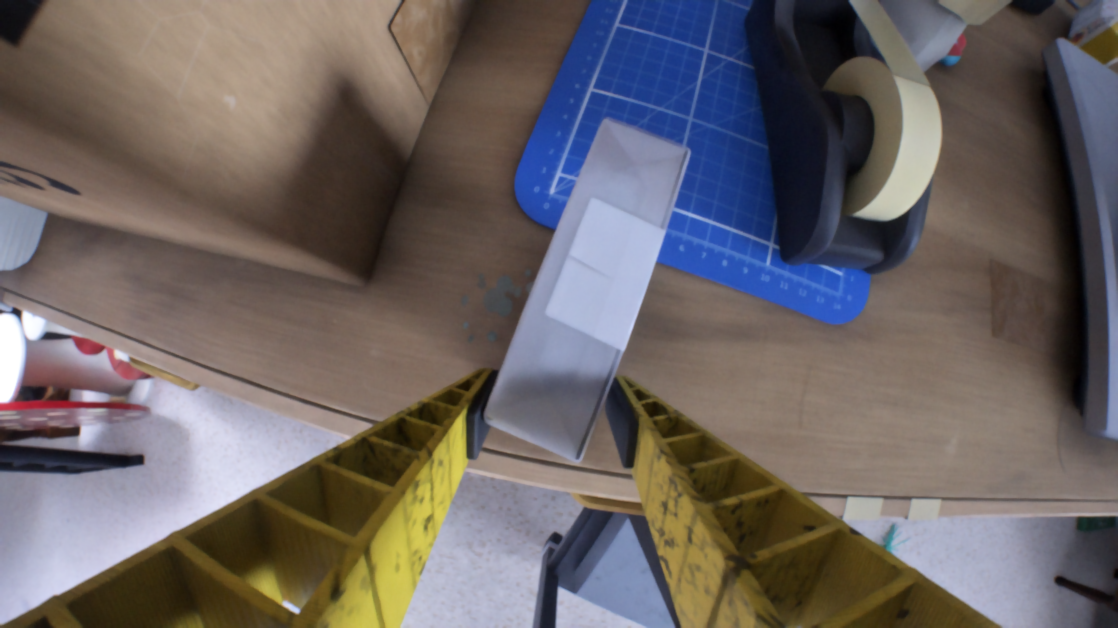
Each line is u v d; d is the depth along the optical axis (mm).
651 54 181
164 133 58
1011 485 152
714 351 165
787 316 166
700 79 179
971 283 168
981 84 186
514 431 73
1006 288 167
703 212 170
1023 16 198
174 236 140
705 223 169
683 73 180
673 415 72
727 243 168
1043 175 177
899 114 102
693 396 163
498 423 73
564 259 77
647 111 177
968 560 928
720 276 166
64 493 982
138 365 265
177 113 60
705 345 165
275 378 165
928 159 105
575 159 173
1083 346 153
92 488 987
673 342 166
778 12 147
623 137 80
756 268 167
